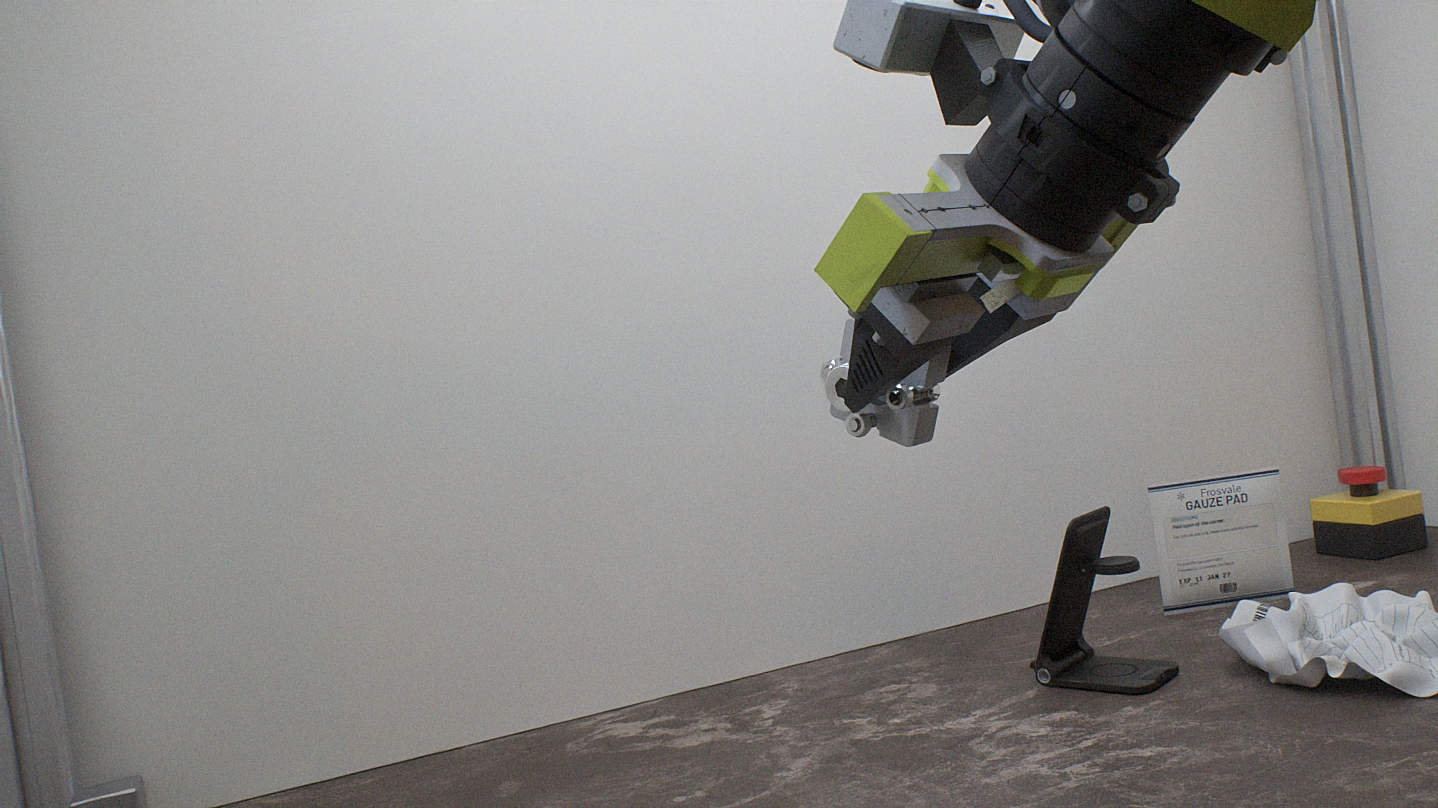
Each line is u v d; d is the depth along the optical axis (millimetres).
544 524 907
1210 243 1164
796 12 1002
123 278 804
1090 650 865
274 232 841
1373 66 1168
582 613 916
